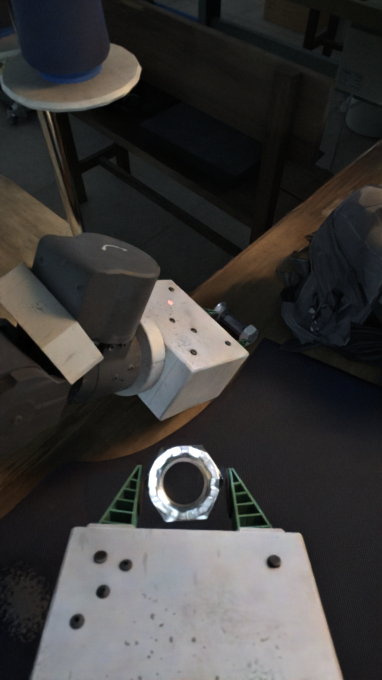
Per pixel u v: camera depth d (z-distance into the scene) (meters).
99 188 1.879
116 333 0.285
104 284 0.254
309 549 0.389
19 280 0.261
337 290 0.459
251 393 0.476
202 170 1.186
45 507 0.409
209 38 0.863
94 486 0.420
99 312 0.266
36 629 0.356
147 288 0.280
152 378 0.343
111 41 1.074
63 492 0.417
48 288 0.262
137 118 1.352
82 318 0.256
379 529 0.398
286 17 2.762
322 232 0.439
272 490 0.418
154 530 0.214
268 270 0.580
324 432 0.451
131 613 0.178
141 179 1.914
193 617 0.178
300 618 0.179
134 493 0.266
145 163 1.980
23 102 0.303
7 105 2.267
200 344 0.370
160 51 0.977
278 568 0.199
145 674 0.159
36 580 0.375
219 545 0.209
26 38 0.290
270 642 0.171
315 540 0.393
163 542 0.209
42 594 0.369
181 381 0.341
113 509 0.251
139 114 1.335
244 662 0.164
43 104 0.299
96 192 1.864
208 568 0.198
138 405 0.469
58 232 0.622
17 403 0.235
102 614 0.177
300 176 1.186
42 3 0.270
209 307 0.544
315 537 0.394
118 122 1.338
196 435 0.449
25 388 0.233
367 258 0.392
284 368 0.494
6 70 0.324
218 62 0.881
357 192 0.426
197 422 0.457
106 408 0.466
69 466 0.431
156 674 0.159
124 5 0.974
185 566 0.198
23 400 0.238
